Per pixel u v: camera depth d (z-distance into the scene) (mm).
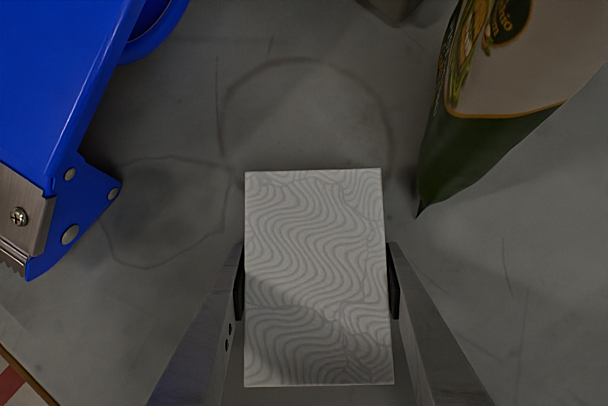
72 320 218
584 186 224
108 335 216
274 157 232
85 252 225
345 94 239
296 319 188
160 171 233
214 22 250
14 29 176
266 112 238
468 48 136
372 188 199
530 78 113
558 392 205
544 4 93
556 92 116
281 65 243
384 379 182
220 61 245
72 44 172
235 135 236
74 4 170
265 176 202
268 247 195
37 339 217
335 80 240
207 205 228
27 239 195
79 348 215
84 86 172
